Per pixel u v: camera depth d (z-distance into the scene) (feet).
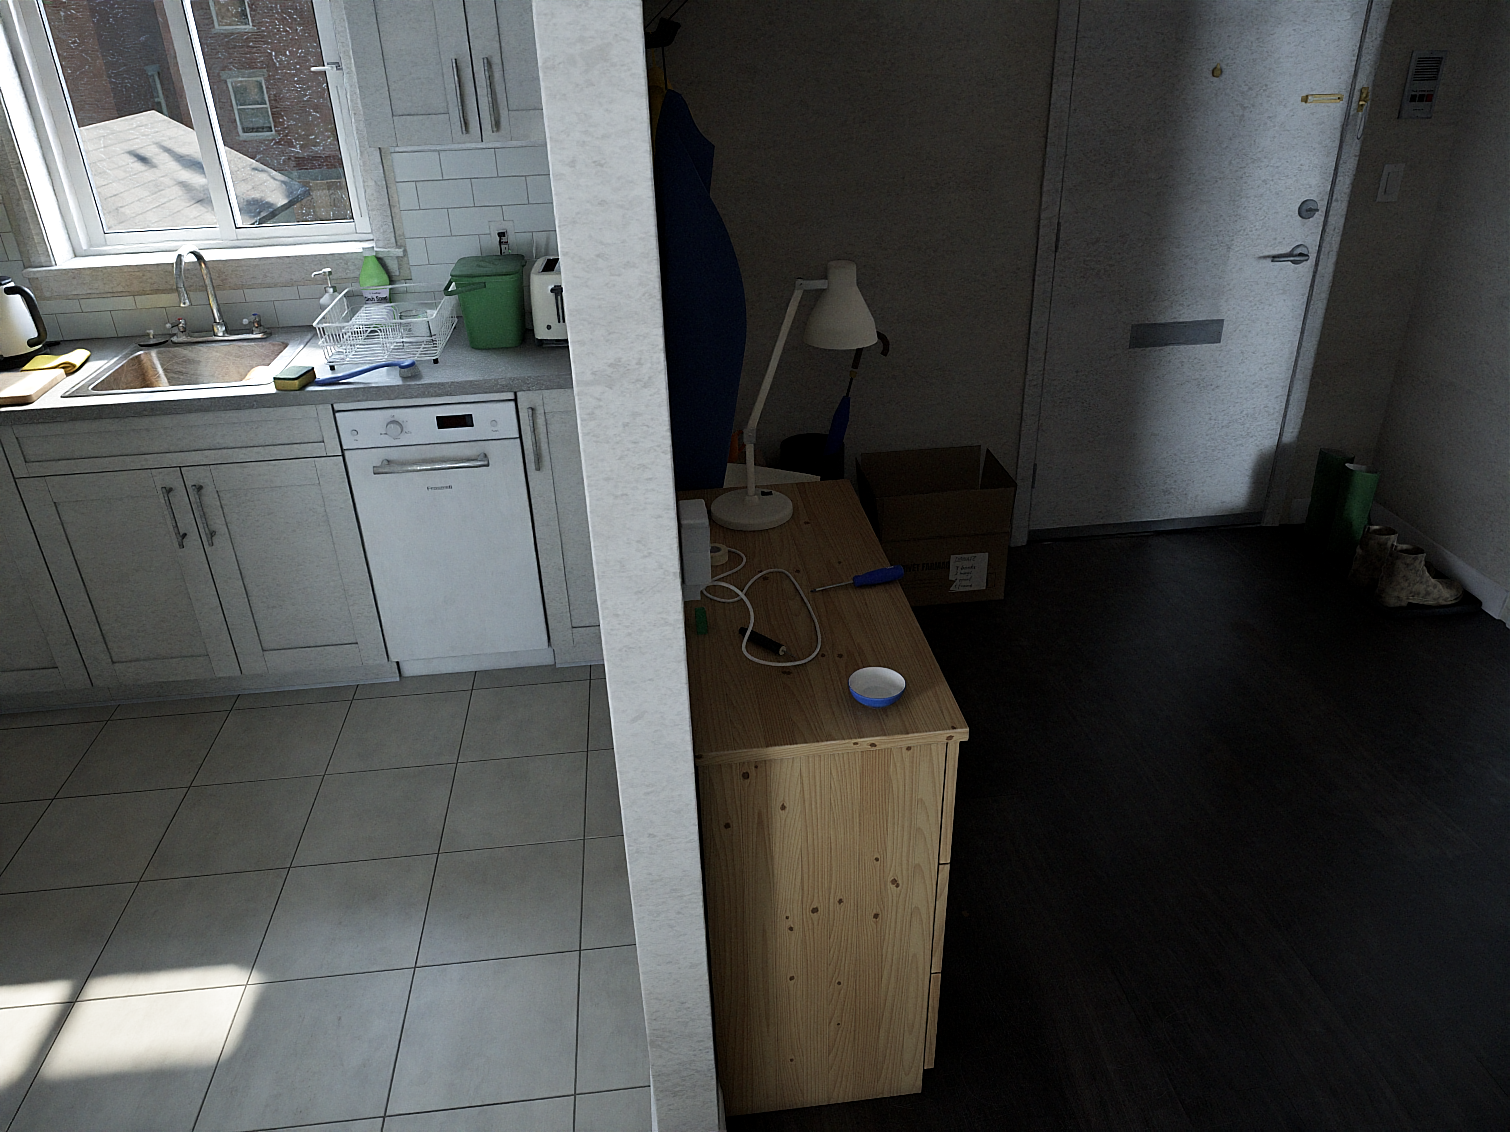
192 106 9.630
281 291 10.066
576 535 9.479
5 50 9.131
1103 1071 6.295
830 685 5.302
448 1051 6.537
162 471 8.747
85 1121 6.159
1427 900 7.386
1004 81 9.966
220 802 8.659
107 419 8.498
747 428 6.788
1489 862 7.684
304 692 10.032
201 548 9.097
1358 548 11.133
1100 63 9.994
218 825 8.413
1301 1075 6.227
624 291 3.589
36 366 9.045
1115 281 11.000
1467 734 9.001
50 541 8.910
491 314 9.203
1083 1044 6.462
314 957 7.215
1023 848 7.963
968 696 9.698
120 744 9.382
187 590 9.289
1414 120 10.571
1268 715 9.322
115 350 9.676
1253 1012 6.625
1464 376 10.830
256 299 10.073
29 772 9.060
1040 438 11.732
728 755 4.870
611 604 4.138
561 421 8.977
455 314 9.915
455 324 9.844
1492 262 10.343
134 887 7.831
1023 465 11.806
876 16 9.584
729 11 9.429
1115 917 7.345
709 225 7.063
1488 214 10.340
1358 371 11.795
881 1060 6.031
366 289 9.876
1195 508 12.379
